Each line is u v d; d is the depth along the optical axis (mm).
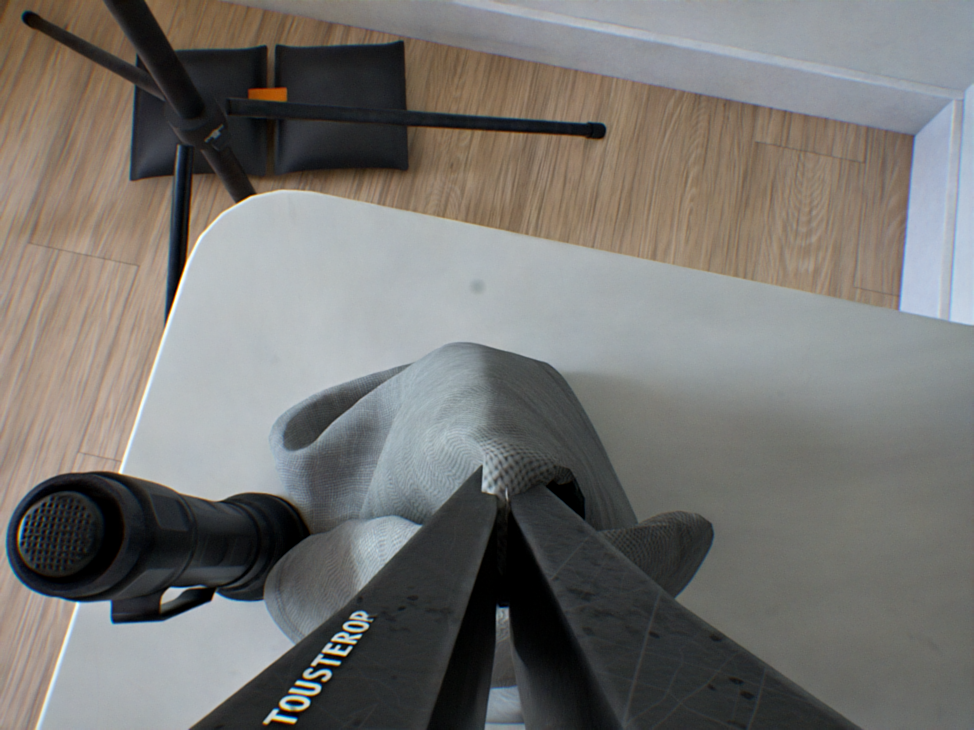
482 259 310
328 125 1045
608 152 1119
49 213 1086
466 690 69
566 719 66
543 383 200
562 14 1065
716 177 1111
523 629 83
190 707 269
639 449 292
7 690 937
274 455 273
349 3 1113
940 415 297
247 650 274
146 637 274
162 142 1042
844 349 303
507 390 136
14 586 966
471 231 313
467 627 67
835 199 1105
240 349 300
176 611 187
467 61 1152
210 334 301
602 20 1060
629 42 1068
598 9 1041
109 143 1112
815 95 1092
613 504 170
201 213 1088
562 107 1135
